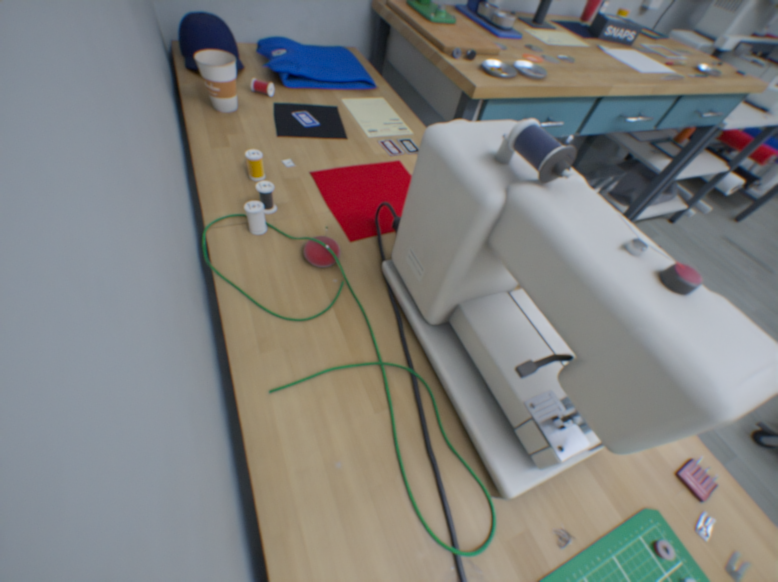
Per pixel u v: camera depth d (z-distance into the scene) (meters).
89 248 0.173
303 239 0.609
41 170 0.146
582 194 0.333
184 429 0.258
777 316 1.902
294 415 0.444
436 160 0.395
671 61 1.305
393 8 1.110
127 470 0.155
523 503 0.424
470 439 0.461
